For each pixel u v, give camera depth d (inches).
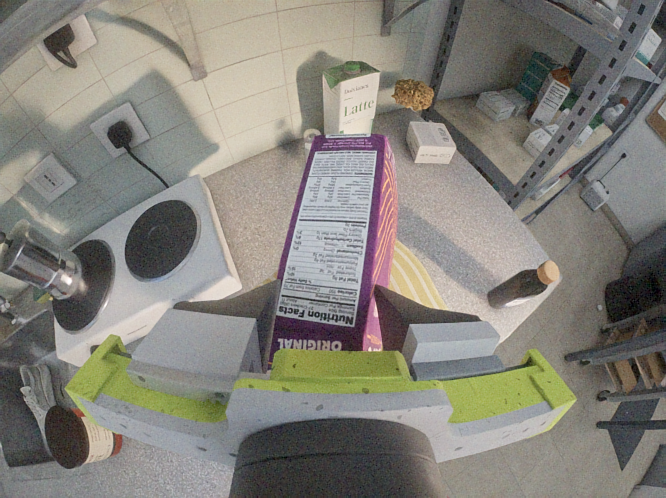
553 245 58.00
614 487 24.28
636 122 40.07
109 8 6.75
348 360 2.38
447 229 18.54
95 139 12.28
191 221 15.10
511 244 18.00
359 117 18.41
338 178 7.09
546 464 33.30
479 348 3.46
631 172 48.75
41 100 7.69
